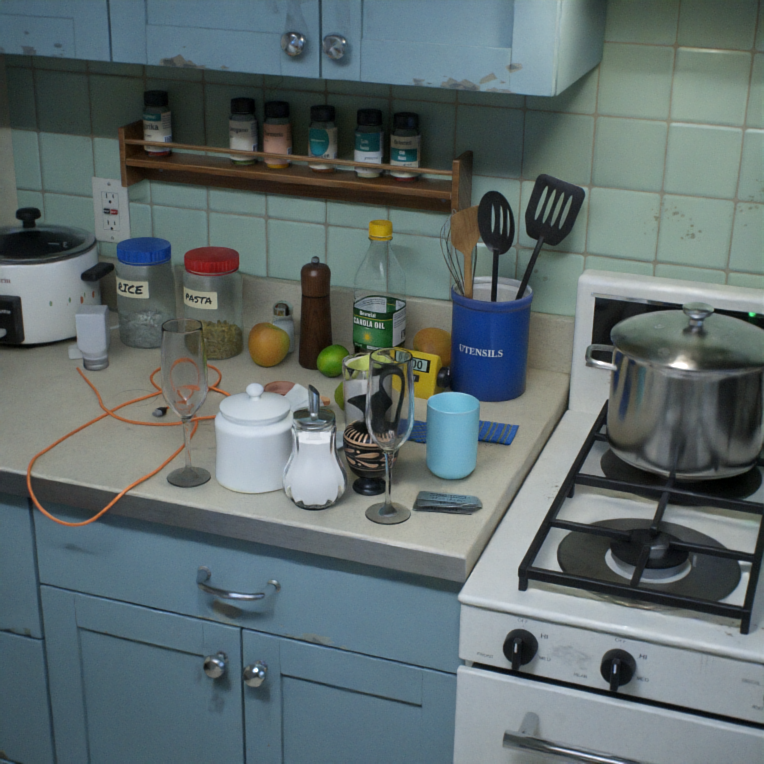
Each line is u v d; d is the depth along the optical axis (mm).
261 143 2212
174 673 1891
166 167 2204
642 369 1769
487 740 1643
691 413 1755
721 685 1520
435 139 2109
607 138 2017
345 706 1808
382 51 1755
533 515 1772
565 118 2028
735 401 1753
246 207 2264
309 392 1675
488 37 1709
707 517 1774
